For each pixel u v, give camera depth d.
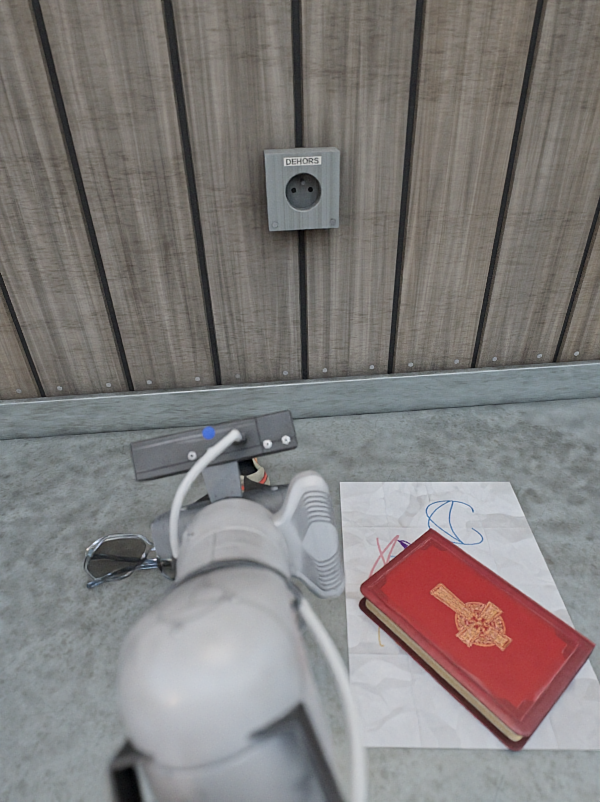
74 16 0.481
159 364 0.701
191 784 0.161
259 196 0.588
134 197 0.577
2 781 0.376
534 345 0.731
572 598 0.490
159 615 0.186
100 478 0.655
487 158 0.583
